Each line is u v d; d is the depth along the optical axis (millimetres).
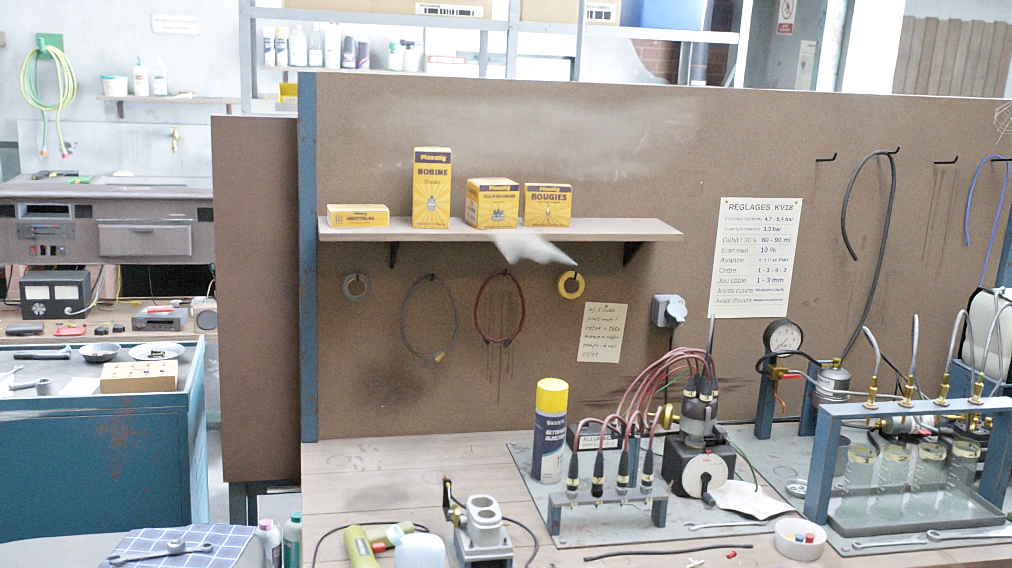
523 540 1758
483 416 2208
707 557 1735
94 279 5117
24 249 3735
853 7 5061
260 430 2137
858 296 2345
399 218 2008
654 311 2203
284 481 2219
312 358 2050
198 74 5413
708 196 2178
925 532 1854
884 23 5113
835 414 1792
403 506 1856
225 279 2024
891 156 2208
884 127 2229
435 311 2109
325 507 1836
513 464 2057
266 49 5340
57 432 2186
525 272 2130
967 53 9974
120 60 5301
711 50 6053
